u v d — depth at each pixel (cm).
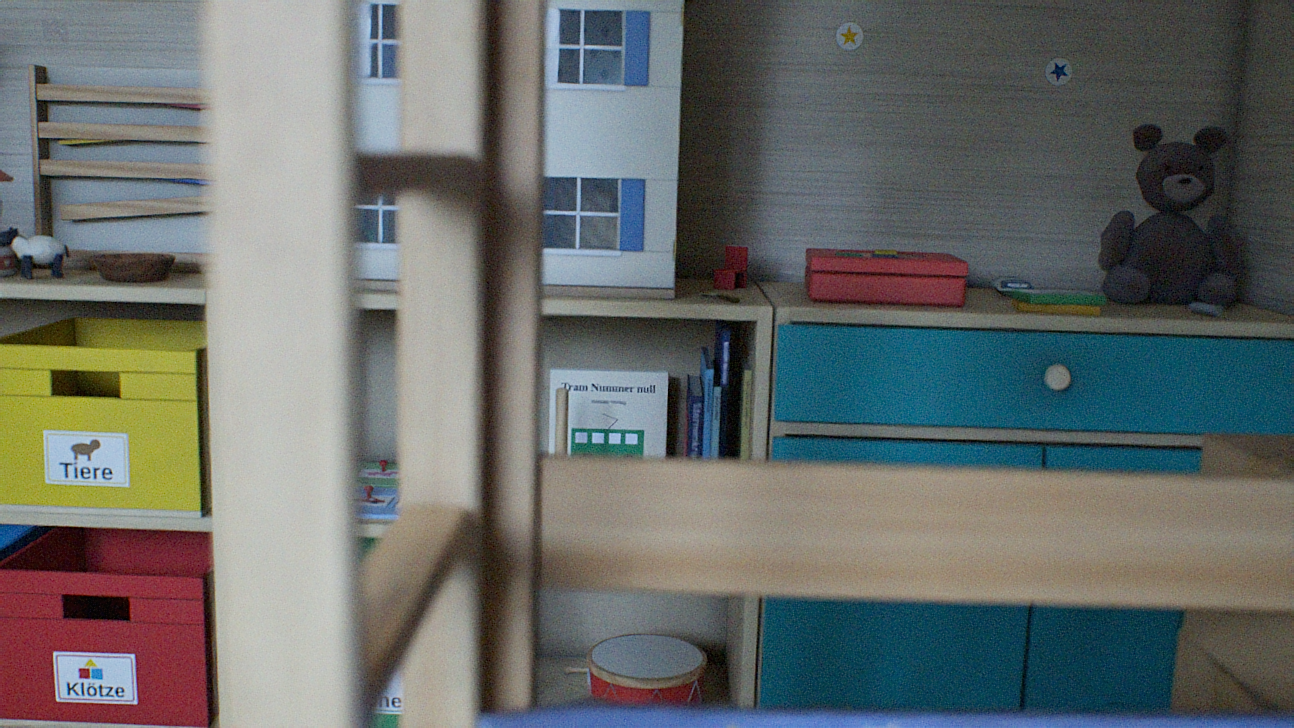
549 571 93.7
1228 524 92.6
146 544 192.5
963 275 160.4
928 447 157.1
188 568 193.0
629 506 92.8
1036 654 161.6
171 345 187.2
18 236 159.9
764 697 162.9
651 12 155.4
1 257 162.9
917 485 92.3
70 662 167.0
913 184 187.7
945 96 185.5
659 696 170.5
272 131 47.7
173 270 175.9
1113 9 183.1
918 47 184.3
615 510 92.9
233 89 47.4
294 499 50.1
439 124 83.0
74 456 162.2
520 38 86.1
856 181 187.7
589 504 92.8
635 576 93.7
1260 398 155.7
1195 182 167.5
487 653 93.6
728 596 196.2
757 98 185.8
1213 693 114.3
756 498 92.6
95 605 194.2
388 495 173.3
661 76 156.7
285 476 49.9
